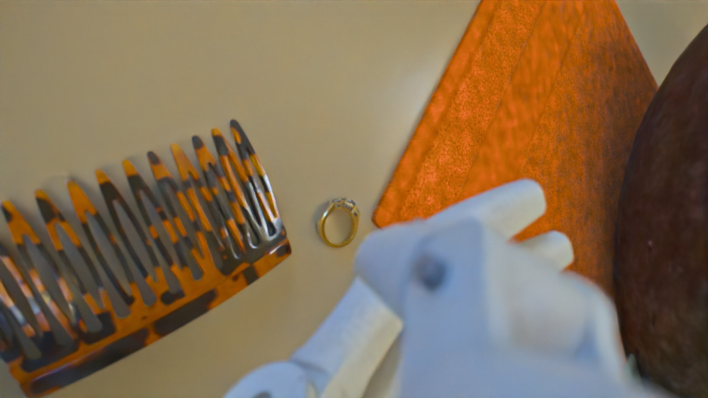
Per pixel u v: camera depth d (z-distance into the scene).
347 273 0.223
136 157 0.167
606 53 0.375
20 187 0.147
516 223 0.107
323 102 0.215
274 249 0.193
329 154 0.217
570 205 0.342
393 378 0.097
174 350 0.175
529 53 0.310
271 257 0.192
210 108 0.183
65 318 0.146
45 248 0.144
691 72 0.294
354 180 0.226
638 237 0.317
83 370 0.150
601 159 0.371
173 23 0.175
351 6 0.225
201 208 0.171
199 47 0.180
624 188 0.354
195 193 0.179
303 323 0.209
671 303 0.286
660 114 0.314
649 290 0.305
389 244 0.056
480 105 0.279
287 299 0.204
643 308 0.314
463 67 0.269
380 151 0.236
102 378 0.160
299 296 0.207
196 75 0.180
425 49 0.256
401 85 0.245
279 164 0.201
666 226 0.288
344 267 0.222
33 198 0.149
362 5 0.229
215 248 0.175
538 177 0.316
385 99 0.238
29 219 0.148
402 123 0.245
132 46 0.166
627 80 0.398
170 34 0.174
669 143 0.295
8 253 0.141
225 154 0.182
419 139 0.248
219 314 0.185
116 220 0.155
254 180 0.188
